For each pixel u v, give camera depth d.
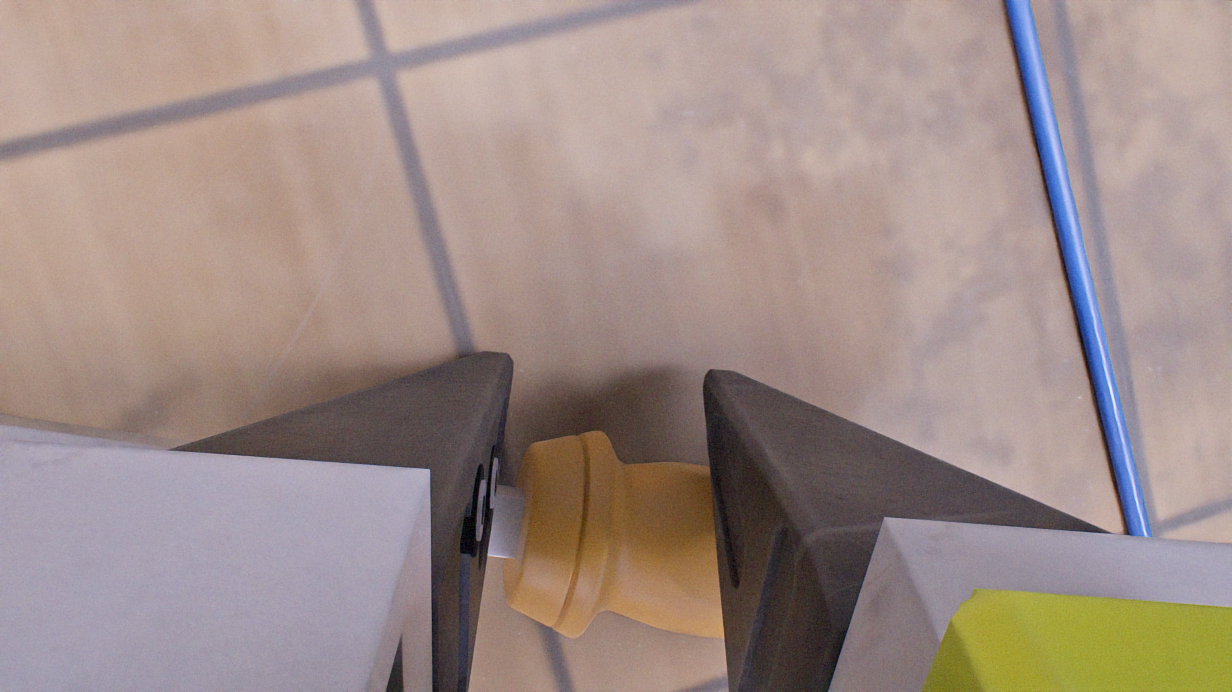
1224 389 0.141
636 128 0.119
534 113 0.116
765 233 0.124
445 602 0.057
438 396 0.088
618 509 0.099
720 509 0.095
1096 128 0.132
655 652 0.127
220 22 0.108
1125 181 0.134
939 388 0.132
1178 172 0.135
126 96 0.107
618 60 0.118
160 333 0.111
